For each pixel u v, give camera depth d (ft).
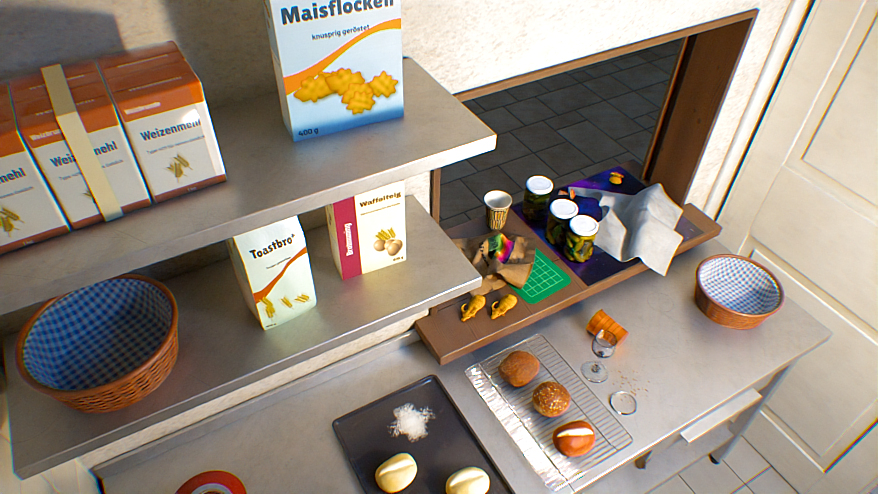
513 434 5.215
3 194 2.418
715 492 7.779
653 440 5.186
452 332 5.651
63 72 2.605
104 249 2.613
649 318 6.129
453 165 12.601
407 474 4.811
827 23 5.488
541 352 5.822
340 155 3.108
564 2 4.212
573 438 4.938
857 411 6.608
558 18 4.277
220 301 3.871
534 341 5.913
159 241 2.652
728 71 5.737
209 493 4.735
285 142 3.184
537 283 6.083
